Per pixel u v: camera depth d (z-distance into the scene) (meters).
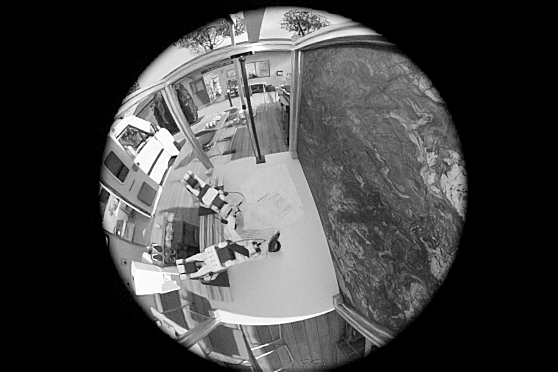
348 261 0.284
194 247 1.053
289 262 0.416
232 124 2.613
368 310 0.136
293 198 0.563
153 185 1.348
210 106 4.434
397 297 0.073
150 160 1.360
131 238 0.843
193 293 0.788
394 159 0.116
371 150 0.163
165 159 1.910
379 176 0.158
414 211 0.088
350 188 0.257
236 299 0.317
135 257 0.527
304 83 0.315
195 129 2.910
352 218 0.263
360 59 0.074
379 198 0.165
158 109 1.800
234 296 0.324
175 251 0.808
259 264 0.410
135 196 0.850
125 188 0.601
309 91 0.308
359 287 0.207
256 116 2.870
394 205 0.129
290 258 0.425
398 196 0.120
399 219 0.118
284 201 0.555
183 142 2.731
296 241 0.461
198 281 0.906
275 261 0.418
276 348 0.414
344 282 0.297
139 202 0.946
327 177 0.374
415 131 0.063
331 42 0.082
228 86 4.139
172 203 1.475
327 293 0.332
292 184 0.605
